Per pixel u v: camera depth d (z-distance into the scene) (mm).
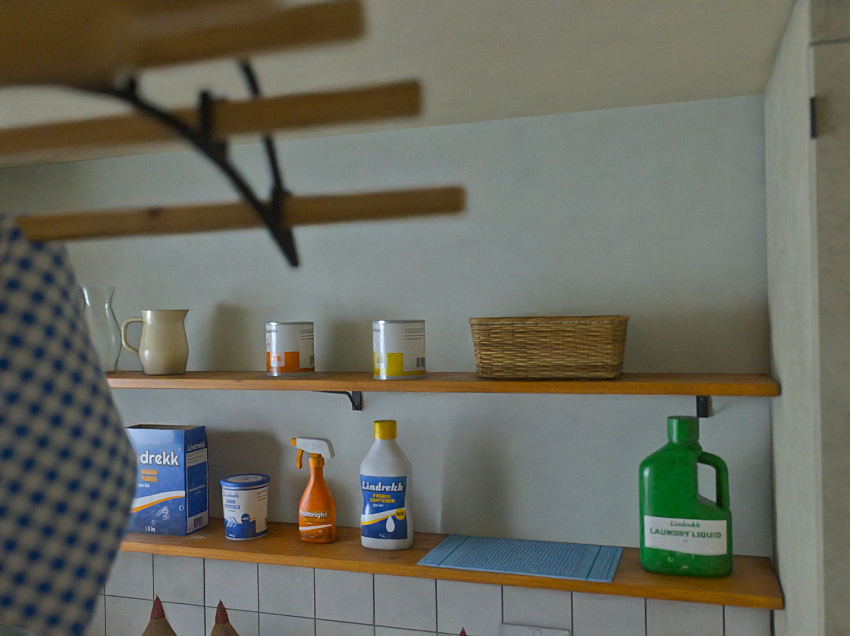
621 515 1649
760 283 1563
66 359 791
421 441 1786
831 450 968
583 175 1670
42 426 763
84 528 776
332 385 1593
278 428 1900
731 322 1580
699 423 1600
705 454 1472
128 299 2034
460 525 1758
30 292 776
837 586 966
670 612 1612
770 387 1338
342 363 1846
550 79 1438
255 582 1913
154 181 2007
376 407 1820
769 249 1492
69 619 758
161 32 490
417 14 1117
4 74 263
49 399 771
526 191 1709
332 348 1854
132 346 2030
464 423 1754
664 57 1326
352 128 1782
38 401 763
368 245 1824
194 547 1698
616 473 1652
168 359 1818
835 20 965
